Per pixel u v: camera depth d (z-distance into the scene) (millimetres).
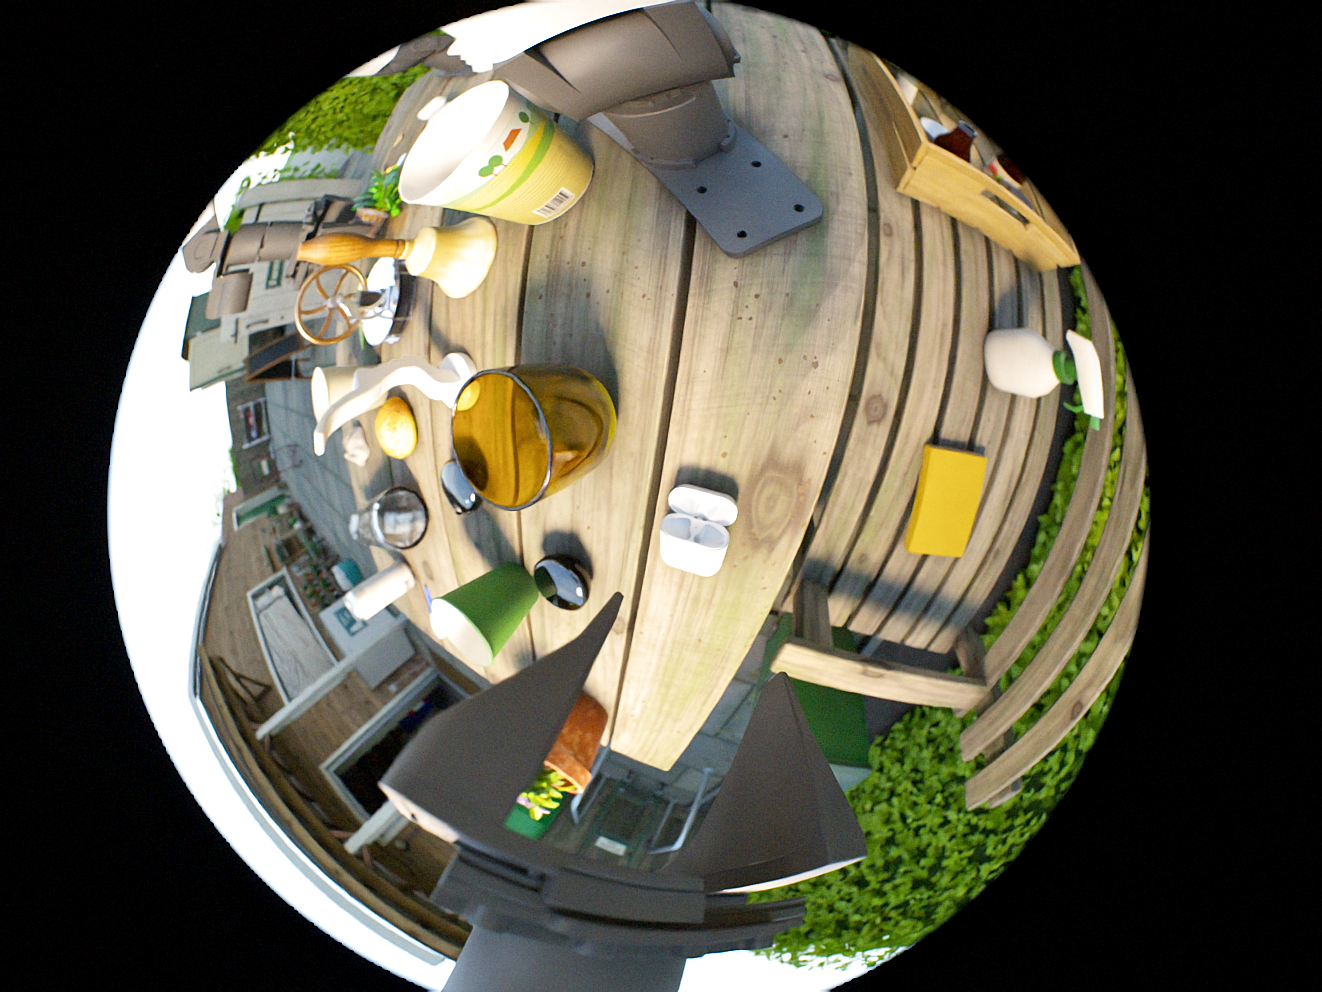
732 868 52
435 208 190
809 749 70
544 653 378
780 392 165
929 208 159
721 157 102
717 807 81
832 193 94
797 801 57
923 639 427
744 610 233
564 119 114
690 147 93
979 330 215
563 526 273
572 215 160
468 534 343
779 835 51
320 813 999
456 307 229
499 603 271
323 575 3385
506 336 222
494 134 65
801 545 602
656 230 149
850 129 55
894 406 340
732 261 143
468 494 269
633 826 2019
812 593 466
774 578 212
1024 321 145
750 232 123
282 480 6174
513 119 62
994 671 227
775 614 1049
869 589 465
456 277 195
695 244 146
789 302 141
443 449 306
